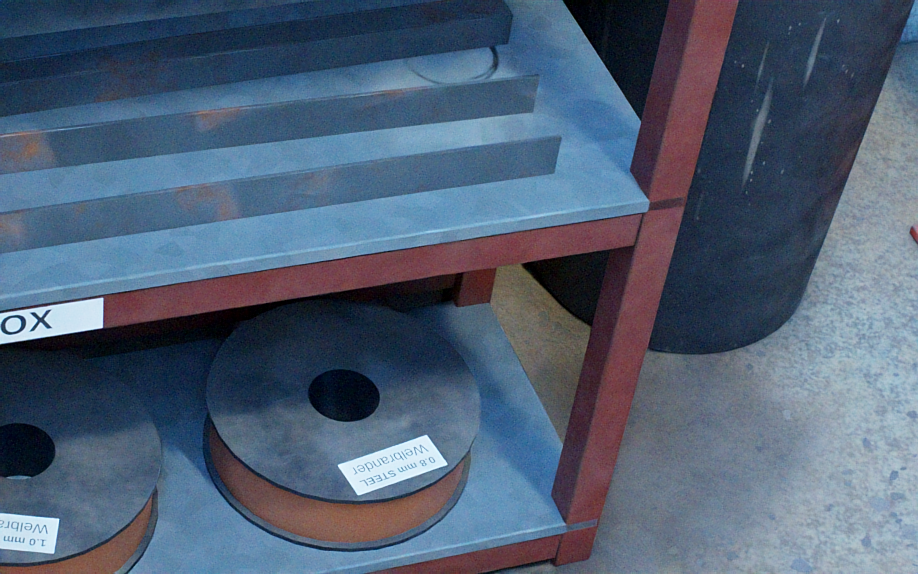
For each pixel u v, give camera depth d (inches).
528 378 65.64
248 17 56.78
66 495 57.40
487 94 54.22
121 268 49.32
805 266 69.31
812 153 64.27
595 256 68.40
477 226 51.81
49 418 59.33
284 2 58.01
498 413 64.39
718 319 68.75
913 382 70.20
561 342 69.75
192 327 64.79
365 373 61.93
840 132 64.33
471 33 56.42
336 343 62.69
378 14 55.82
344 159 52.98
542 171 53.26
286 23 55.11
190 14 57.23
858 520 65.48
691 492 65.60
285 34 54.76
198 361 64.59
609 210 52.96
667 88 51.16
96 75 52.92
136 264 49.47
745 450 67.13
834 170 65.86
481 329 66.92
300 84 54.94
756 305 68.86
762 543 64.39
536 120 54.93
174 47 53.88
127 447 58.88
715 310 68.42
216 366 61.49
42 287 48.59
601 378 57.54
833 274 73.67
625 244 54.09
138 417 59.73
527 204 52.50
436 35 56.04
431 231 51.43
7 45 54.84
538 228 52.65
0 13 55.12
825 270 73.77
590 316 70.07
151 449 58.93
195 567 58.89
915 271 74.28
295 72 55.19
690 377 69.23
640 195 53.23
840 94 62.81
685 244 66.37
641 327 56.52
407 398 61.40
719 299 68.06
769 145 63.40
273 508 59.61
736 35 60.51
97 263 49.35
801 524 65.11
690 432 67.45
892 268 74.26
